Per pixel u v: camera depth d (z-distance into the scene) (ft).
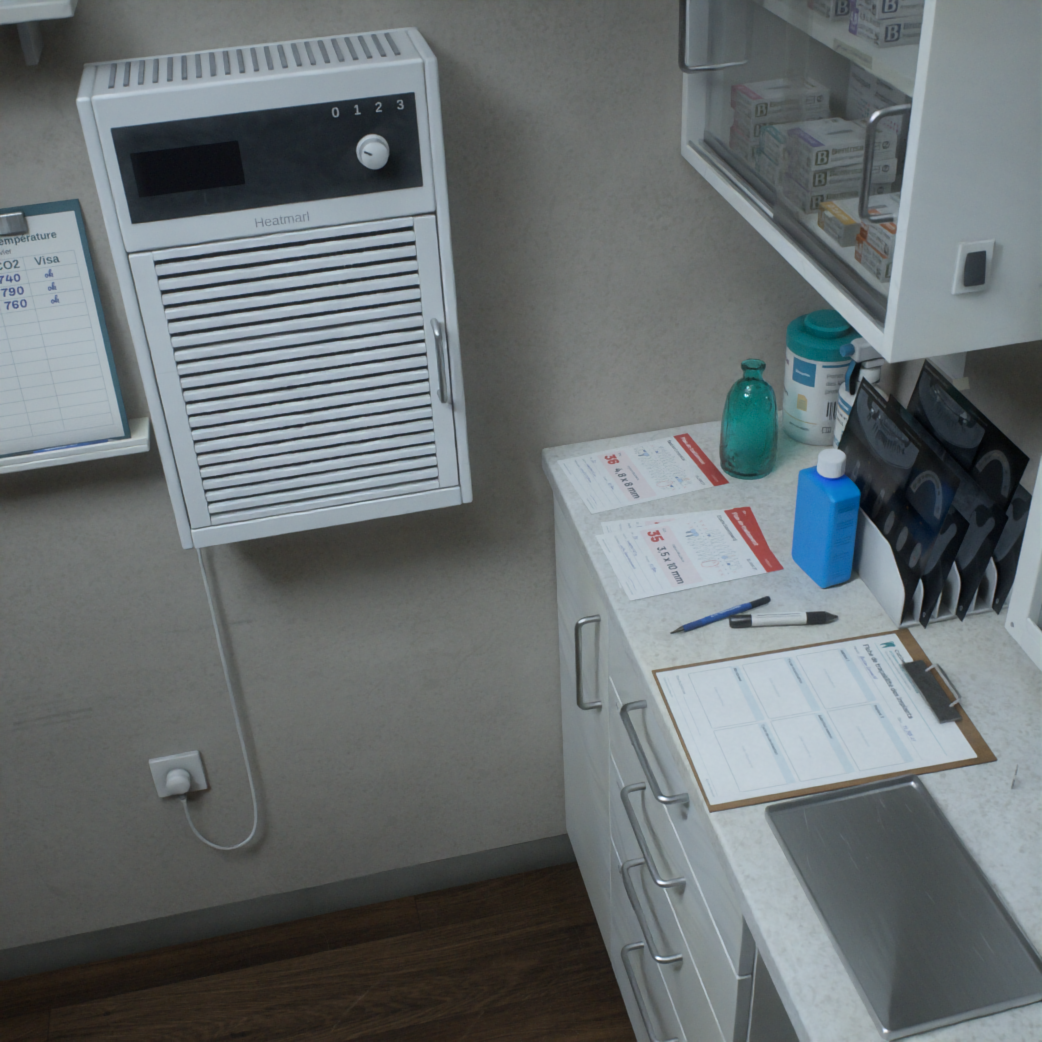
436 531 6.492
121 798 7.010
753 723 4.683
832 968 3.840
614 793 6.198
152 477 5.974
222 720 6.864
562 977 7.416
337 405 5.799
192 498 5.518
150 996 7.444
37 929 7.419
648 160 5.648
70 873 7.234
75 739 6.718
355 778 7.309
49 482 5.872
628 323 6.076
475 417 6.176
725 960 4.659
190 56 4.913
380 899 7.906
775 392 6.477
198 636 6.528
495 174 5.532
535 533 6.635
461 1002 7.314
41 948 7.502
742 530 5.676
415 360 5.390
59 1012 7.384
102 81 4.693
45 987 7.528
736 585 5.370
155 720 6.765
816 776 4.456
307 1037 7.178
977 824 4.262
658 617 5.224
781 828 4.278
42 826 6.997
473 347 5.967
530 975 7.438
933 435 5.415
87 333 5.411
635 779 5.674
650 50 5.381
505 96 5.355
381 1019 7.249
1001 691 4.773
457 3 5.107
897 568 5.009
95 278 5.331
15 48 4.843
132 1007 7.389
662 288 6.013
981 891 4.029
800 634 5.094
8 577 6.098
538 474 6.437
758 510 5.807
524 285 5.850
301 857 7.564
